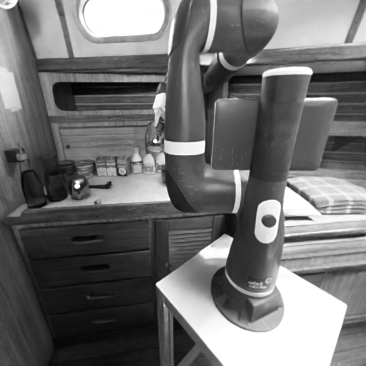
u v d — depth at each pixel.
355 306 1.078
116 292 0.960
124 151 1.233
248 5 0.385
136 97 1.410
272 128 0.369
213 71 0.632
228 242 0.789
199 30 0.388
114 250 0.865
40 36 0.960
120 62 0.942
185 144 0.456
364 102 1.138
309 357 0.439
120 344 1.072
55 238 0.805
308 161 0.439
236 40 0.417
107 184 0.986
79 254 0.851
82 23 0.904
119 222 0.823
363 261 0.930
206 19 0.383
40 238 0.797
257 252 0.456
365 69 1.029
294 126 0.363
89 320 1.008
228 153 0.439
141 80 1.092
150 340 1.088
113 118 1.140
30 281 0.884
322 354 0.444
